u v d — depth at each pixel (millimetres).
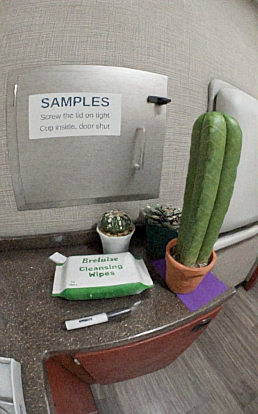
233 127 204
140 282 320
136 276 326
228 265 909
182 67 381
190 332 346
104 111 365
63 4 209
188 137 478
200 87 422
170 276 330
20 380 121
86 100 342
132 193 474
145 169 458
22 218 418
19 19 193
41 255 429
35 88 293
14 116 313
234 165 225
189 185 282
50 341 213
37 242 443
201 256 300
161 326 262
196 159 257
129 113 385
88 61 315
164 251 446
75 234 471
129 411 394
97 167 416
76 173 405
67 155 381
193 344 802
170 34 325
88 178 419
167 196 538
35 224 438
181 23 311
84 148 387
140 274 351
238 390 383
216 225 269
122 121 388
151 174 486
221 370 570
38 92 299
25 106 302
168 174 507
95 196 444
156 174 491
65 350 205
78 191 424
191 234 273
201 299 314
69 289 288
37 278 351
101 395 490
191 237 275
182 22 309
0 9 143
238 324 873
